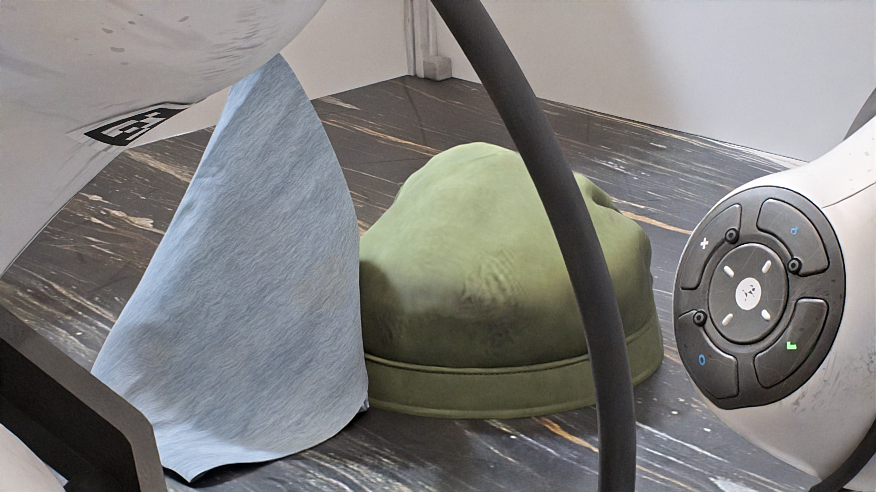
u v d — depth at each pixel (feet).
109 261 4.787
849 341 2.099
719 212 2.225
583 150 5.434
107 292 4.596
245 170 3.776
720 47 5.374
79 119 1.000
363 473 3.677
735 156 5.326
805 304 2.112
